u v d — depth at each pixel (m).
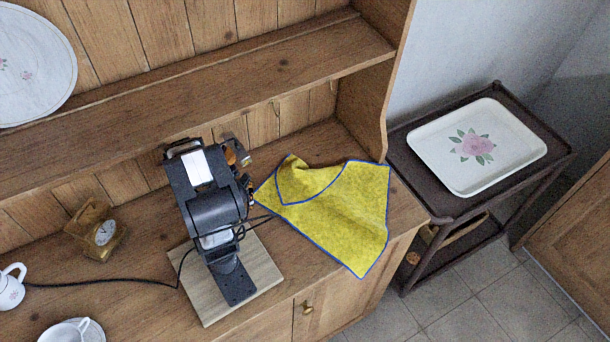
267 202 1.115
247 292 0.951
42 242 1.029
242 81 0.840
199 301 0.945
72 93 0.796
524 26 1.604
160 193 1.122
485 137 1.503
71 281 0.977
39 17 0.648
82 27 0.717
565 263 1.773
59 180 0.695
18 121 0.745
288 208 1.101
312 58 0.888
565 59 2.058
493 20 1.456
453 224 1.265
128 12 0.739
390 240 1.071
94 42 0.747
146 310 0.946
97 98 0.798
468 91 1.764
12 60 0.688
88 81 0.795
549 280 1.962
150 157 1.027
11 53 0.680
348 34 0.939
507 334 1.813
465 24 1.384
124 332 0.918
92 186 0.997
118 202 1.086
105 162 0.718
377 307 1.857
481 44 1.534
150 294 0.967
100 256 0.992
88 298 0.956
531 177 1.387
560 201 1.669
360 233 1.074
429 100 1.642
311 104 1.207
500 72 1.790
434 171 1.375
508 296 1.910
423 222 1.106
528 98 2.195
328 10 0.978
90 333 0.903
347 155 1.221
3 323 0.918
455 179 1.393
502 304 1.888
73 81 0.745
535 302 1.899
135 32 0.773
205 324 0.917
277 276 0.985
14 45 0.674
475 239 1.927
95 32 0.735
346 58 0.893
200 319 0.923
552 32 1.769
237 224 0.682
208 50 0.886
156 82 0.822
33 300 0.949
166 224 1.070
